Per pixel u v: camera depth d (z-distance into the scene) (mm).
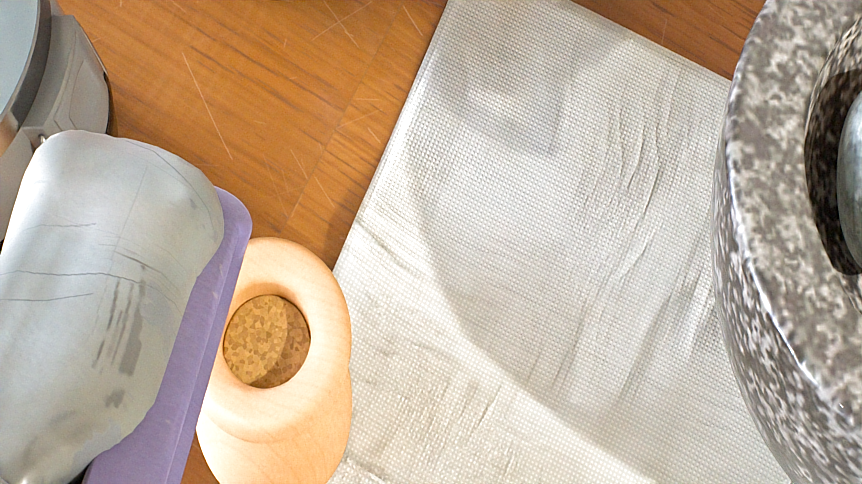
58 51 483
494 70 558
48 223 96
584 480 507
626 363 522
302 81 554
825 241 488
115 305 90
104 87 500
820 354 435
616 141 550
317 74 555
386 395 514
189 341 92
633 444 512
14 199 484
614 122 553
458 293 527
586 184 544
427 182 541
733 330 465
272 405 447
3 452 77
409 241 531
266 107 550
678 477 509
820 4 481
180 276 96
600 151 549
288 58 557
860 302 489
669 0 572
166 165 103
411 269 528
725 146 462
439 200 539
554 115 553
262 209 536
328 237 534
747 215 450
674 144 551
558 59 561
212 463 479
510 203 540
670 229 539
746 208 451
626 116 554
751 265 445
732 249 455
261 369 459
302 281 460
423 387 516
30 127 475
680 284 532
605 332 525
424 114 550
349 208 538
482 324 524
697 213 542
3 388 81
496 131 550
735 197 453
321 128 548
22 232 95
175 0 563
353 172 542
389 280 526
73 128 484
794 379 439
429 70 557
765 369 451
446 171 543
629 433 513
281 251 462
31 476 77
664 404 517
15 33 468
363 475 504
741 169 456
